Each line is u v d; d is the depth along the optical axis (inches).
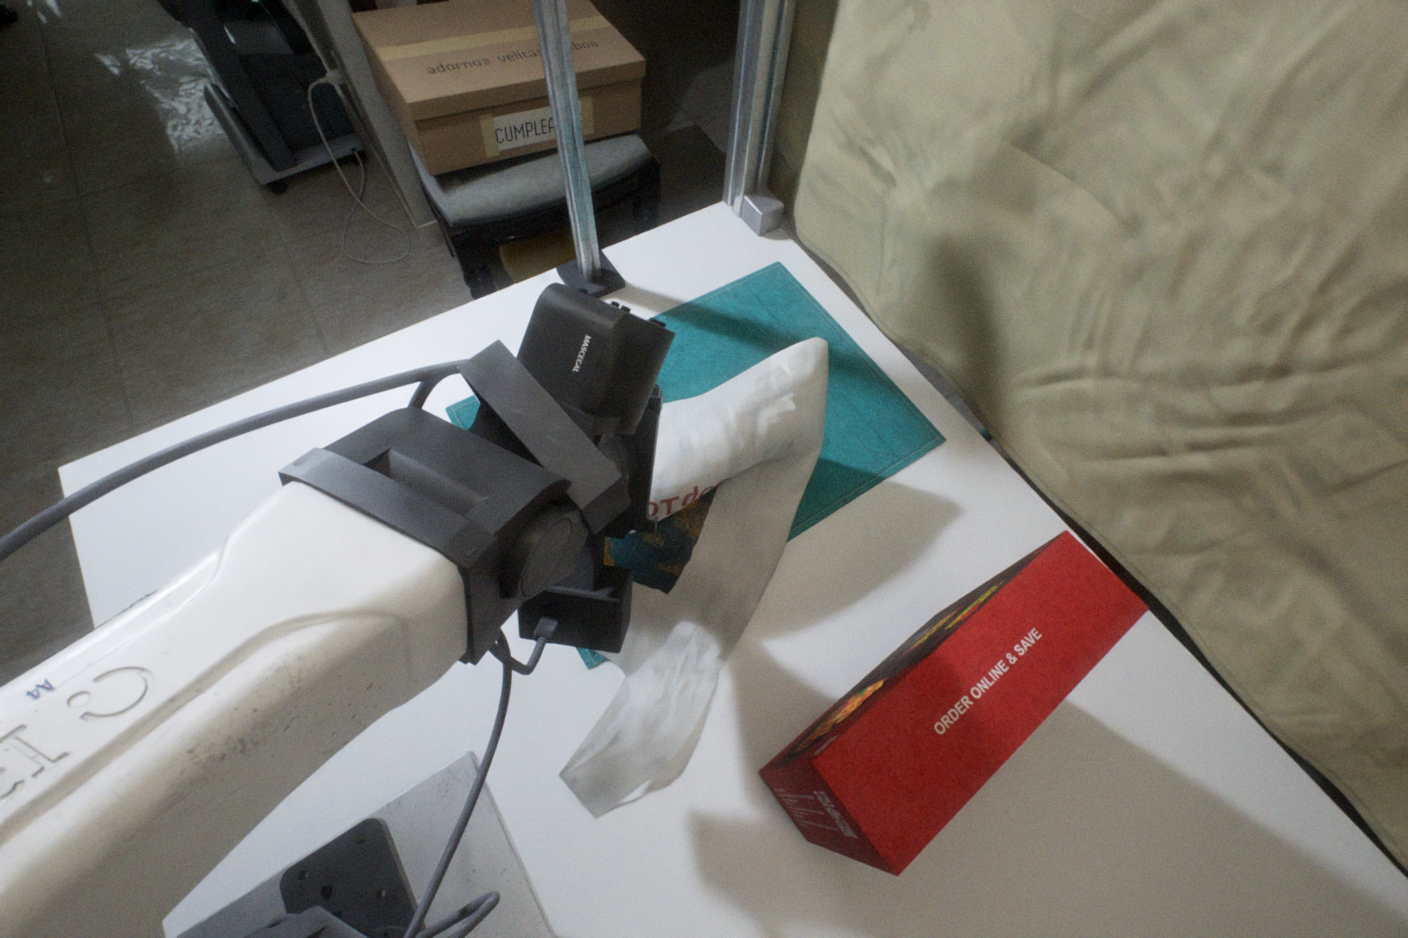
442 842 17.73
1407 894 19.15
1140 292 18.13
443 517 7.40
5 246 62.72
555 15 18.70
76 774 4.71
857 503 24.20
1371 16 11.99
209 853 5.74
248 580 6.25
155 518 22.02
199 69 78.04
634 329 10.43
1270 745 20.97
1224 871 19.10
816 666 21.17
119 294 60.89
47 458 52.41
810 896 18.07
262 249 64.86
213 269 63.16
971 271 23.12
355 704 6.79
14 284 60.60
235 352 58.65
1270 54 13.52
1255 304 15.73
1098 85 16.67
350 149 69.10
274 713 5.71
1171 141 15.89
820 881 18.26
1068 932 18.09
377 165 72.03
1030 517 24.43
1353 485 16.03
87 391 55.64
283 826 18.00
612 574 15.27
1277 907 18.75
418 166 46.41
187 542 21.69
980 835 19.11
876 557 23.19
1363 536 16.46
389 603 6.55
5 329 58.11
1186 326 17.41
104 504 22.13
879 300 27.72
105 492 8.60
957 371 26.52
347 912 16.53
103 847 4.61
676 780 19.25
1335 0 12.33
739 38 24.79
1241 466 18.14
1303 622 18.72
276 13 65.56
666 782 19.20
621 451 13.47
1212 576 20.80
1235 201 15.17
